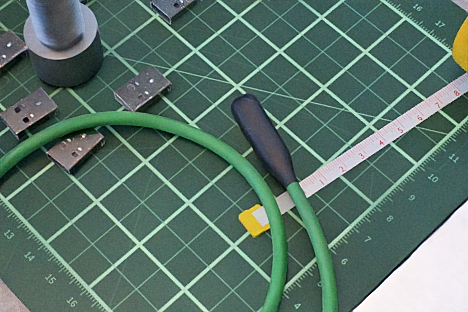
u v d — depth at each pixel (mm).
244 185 395
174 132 403
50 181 398
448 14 434
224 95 416
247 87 418
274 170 388
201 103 414
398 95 414
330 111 411
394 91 415
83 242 385
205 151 403
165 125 402
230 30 432
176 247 383
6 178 399
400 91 415
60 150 399
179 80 420
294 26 432
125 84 413
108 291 375
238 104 401
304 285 374
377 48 426
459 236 385
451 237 385
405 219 386
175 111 413
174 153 403
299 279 375
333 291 366
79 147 399
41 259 382
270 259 379
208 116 411
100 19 436
